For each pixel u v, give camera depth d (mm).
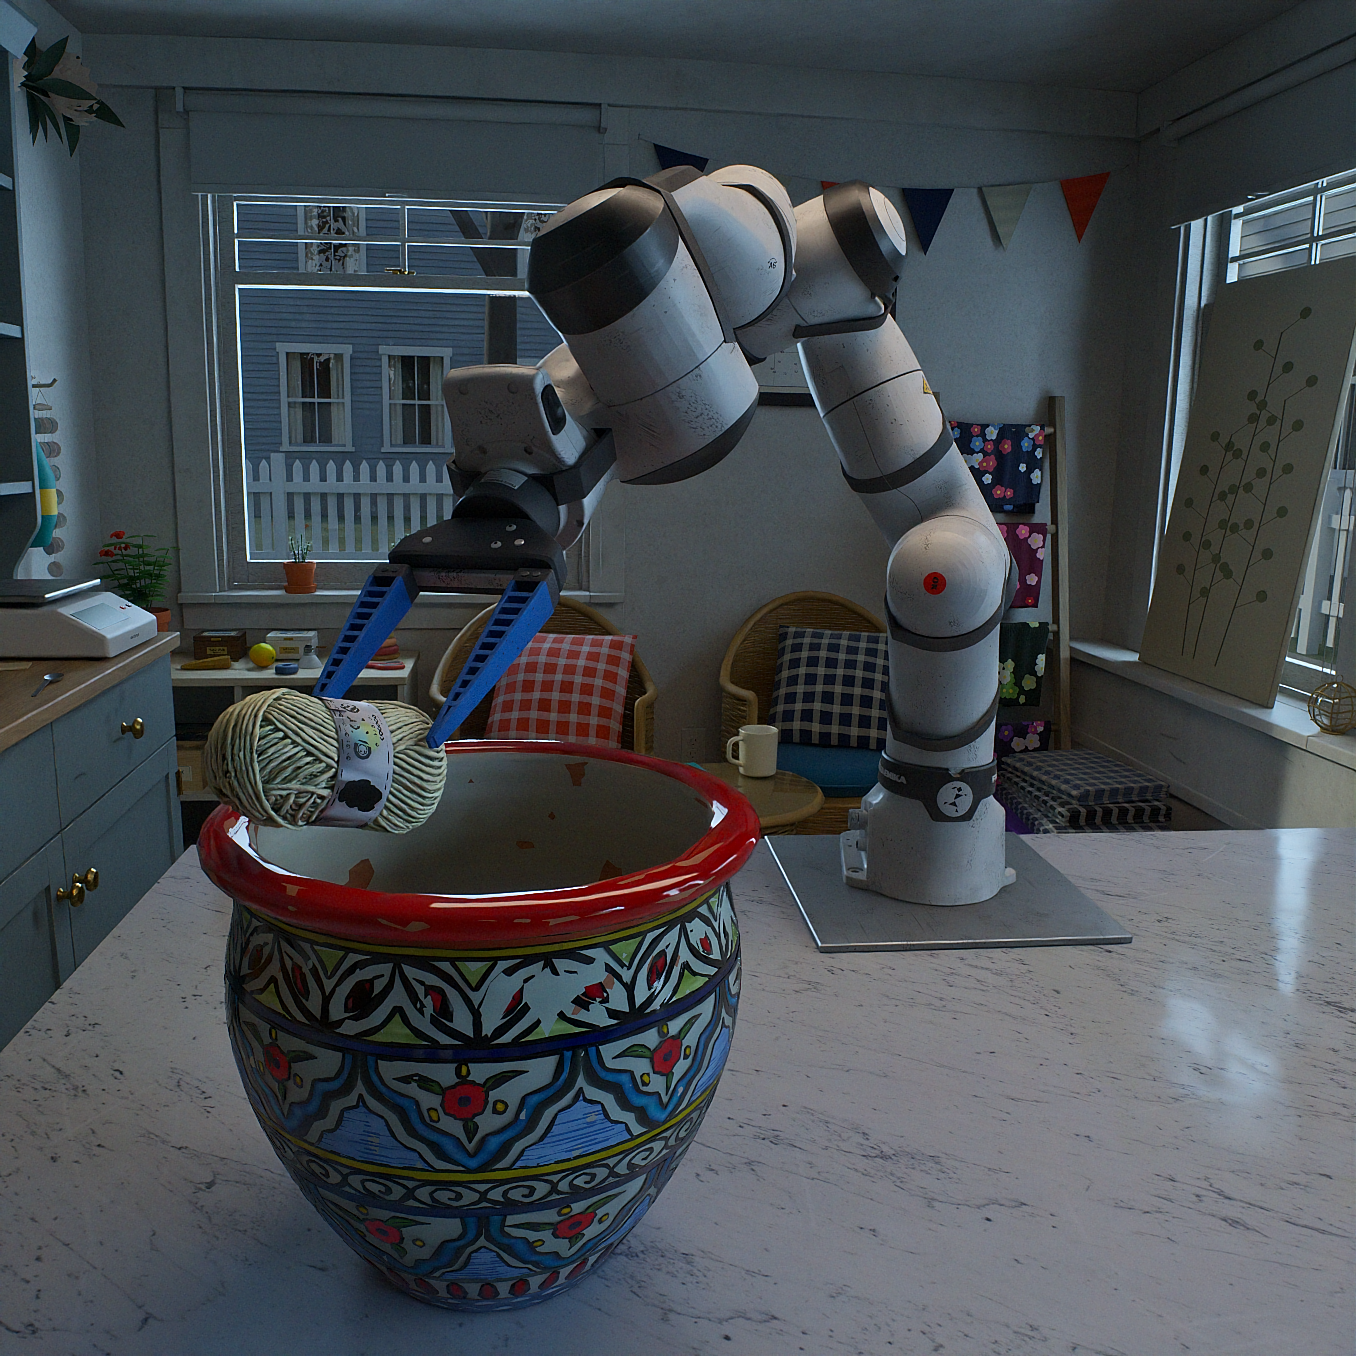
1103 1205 709
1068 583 3386
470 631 3000
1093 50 2788
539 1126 521
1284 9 2465
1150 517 3116
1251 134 2603
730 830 593
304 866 683
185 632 3095
